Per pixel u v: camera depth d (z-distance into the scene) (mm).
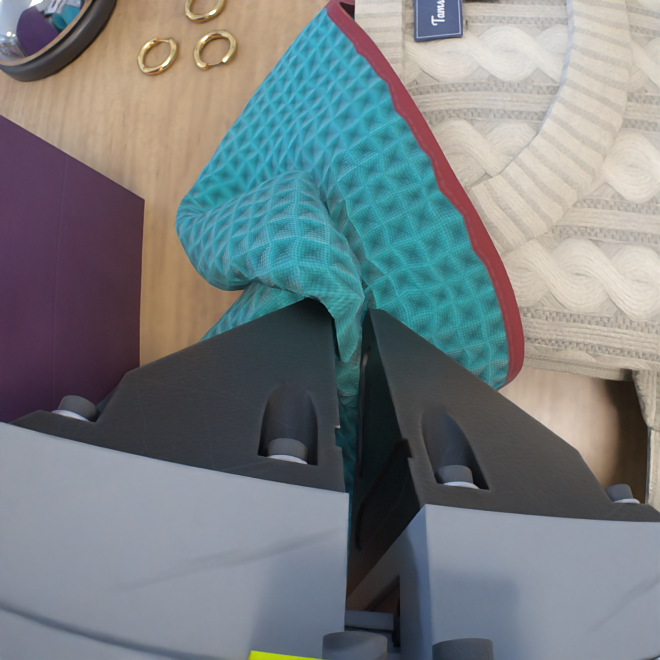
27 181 142
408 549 59
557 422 172
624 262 125
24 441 52
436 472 68
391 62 145
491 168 135
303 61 160
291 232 114
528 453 75
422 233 128
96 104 225
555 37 133
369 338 110
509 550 55
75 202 167
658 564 56
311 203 122
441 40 143
